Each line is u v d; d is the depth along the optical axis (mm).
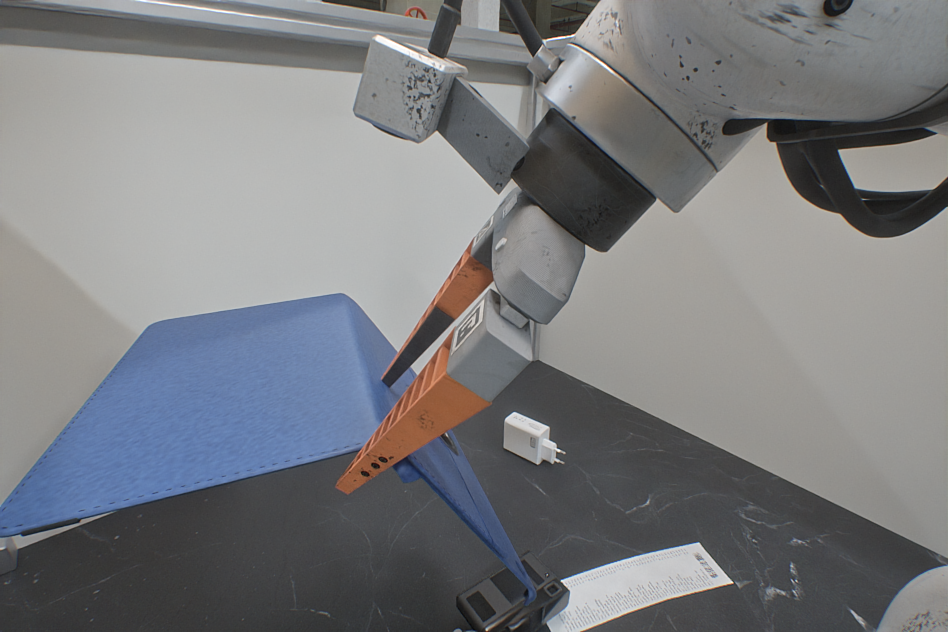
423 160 815
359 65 701
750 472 761
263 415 261
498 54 800
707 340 792
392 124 157
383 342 445
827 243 634
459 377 163
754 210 693
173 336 380
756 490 723
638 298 875
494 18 1021
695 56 123
